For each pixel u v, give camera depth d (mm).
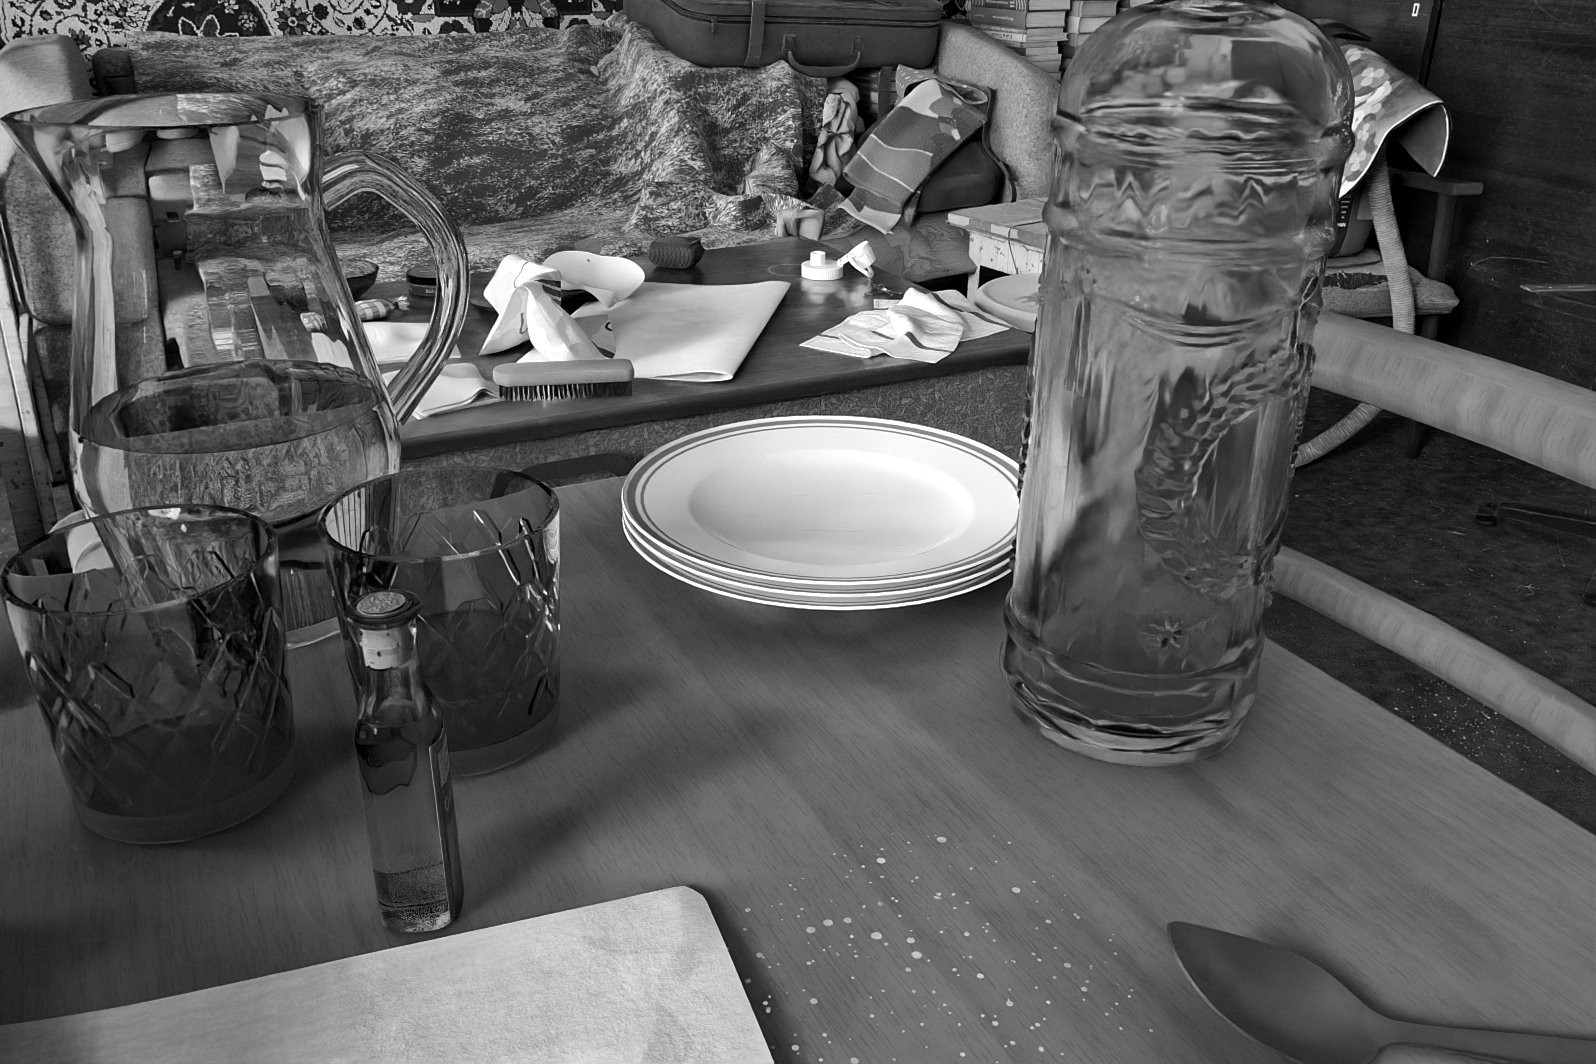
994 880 405
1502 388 494
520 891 397
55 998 356
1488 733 1859
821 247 2398
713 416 1687
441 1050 338
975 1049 344
